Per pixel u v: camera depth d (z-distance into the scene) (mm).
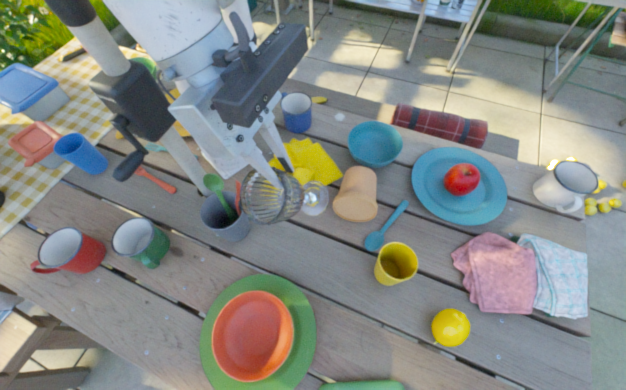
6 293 938
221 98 215
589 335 528
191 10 220
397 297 573
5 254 650
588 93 1852
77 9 318
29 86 830
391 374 509
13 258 645
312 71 2062
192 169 613
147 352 540
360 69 2057
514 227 637
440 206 655
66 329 1010
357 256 617
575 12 2108
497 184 674
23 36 2108
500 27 2144
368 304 568
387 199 684
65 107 884
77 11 319
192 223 672
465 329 482
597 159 1598
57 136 736
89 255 595
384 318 555
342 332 545
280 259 621
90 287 606
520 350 520
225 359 476
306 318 539
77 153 672
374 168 729
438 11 1751
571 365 506
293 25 264
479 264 568
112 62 378
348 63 2092
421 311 558
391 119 1153
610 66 1972
